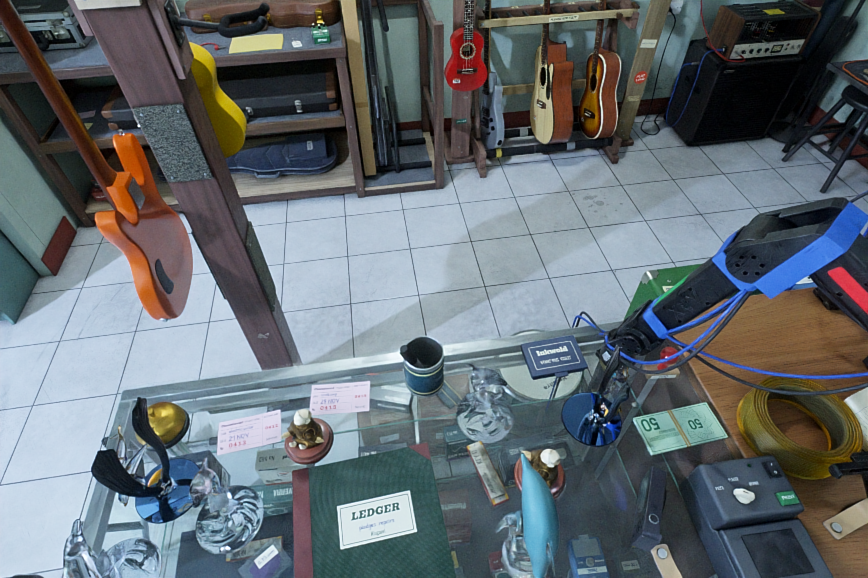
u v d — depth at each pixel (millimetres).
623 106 2840
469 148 2978
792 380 848
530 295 2243
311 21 2241
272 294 1522
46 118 2445
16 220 2153
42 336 2120
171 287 1339
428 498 755
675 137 3088
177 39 951
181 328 2140
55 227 2407
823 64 2928
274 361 1697
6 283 2142
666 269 1370
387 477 776
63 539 1585
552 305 2203
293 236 2522
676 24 2855
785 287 597
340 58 2161
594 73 2734
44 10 2061
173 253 1381
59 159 2506
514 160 2942
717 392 896
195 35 2224
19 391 1944
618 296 2233
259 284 1420
